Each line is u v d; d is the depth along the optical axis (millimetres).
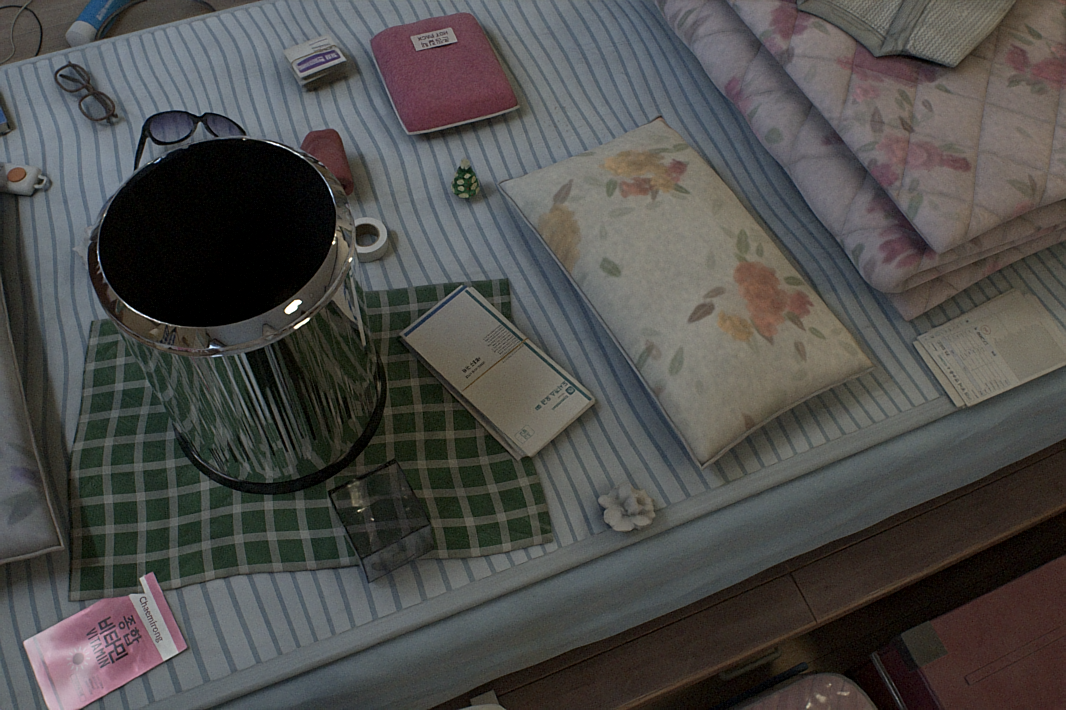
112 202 827
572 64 1376
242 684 914
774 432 1084
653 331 1051
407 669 965
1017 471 1375
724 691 1458
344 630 947
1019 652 1269
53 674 906
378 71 1323
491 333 1113
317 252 995
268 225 983
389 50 1313
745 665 1422
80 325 1114
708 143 1307
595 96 1343
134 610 942
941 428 1114
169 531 988
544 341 1133
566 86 1352
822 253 1220
